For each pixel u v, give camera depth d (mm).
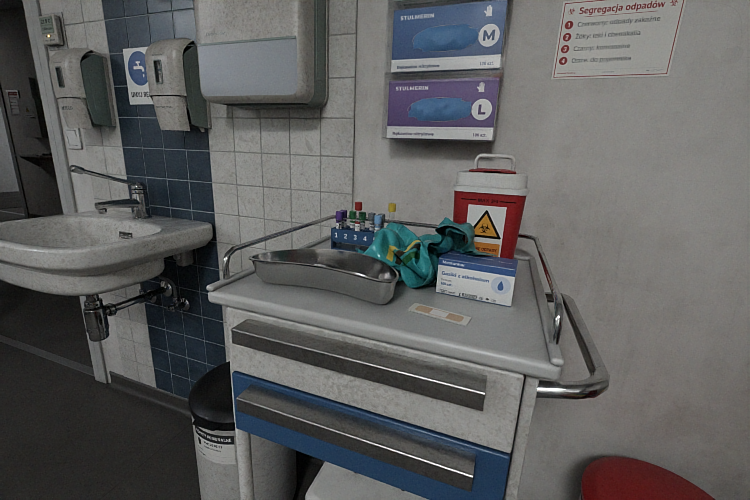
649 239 753
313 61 835
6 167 5535
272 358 518
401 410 458
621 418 857
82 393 1545
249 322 506
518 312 501
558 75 742
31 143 4589
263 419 506
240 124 1040
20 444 1274
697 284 741
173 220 1176
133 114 1180
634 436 856
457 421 433
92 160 1303
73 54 1088
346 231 759
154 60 958
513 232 613
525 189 592
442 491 465
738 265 709
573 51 723
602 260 793
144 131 1180
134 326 1444
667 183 719
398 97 793
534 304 531
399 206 933
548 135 774
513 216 604
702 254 726
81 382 1616
